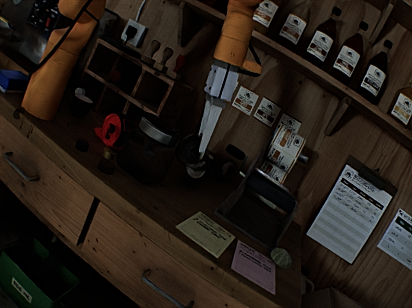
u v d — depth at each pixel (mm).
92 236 715
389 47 988
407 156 1078
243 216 936
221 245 715
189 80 1276
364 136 1119
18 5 1074
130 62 1068
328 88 1084
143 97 1059
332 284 1187
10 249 1119
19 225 1656
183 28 1183
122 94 1004
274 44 998
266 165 1000
